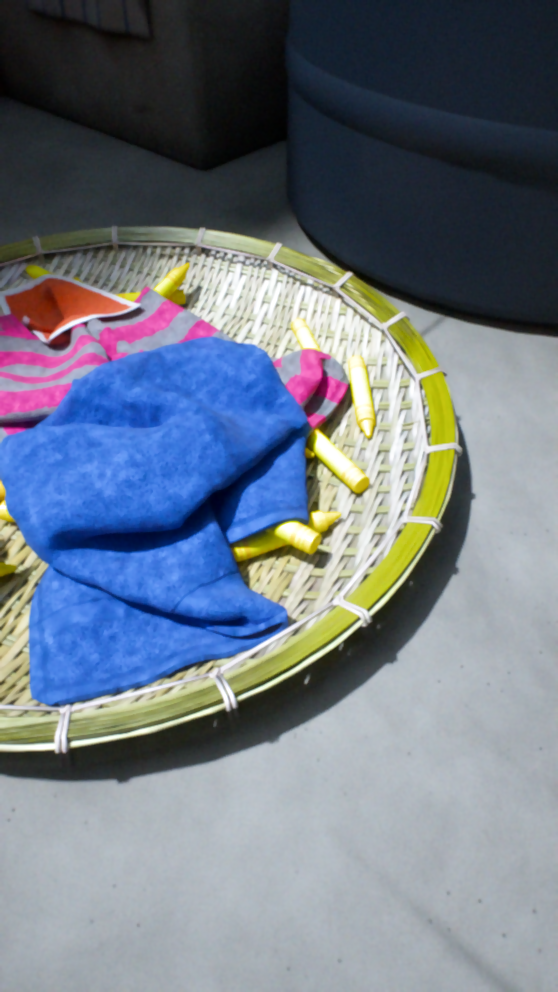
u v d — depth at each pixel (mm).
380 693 426
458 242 645
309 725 412
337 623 398
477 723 412
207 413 474
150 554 459
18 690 411
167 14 839
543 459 568
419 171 621
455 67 545
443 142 586
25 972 324
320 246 813
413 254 679
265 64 940
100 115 1045
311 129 709
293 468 509
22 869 356
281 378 570
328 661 441
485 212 613
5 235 835
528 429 593
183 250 732
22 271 711
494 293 665
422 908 344
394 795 383
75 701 397
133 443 459
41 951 330
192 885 352
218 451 465
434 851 363
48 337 632
